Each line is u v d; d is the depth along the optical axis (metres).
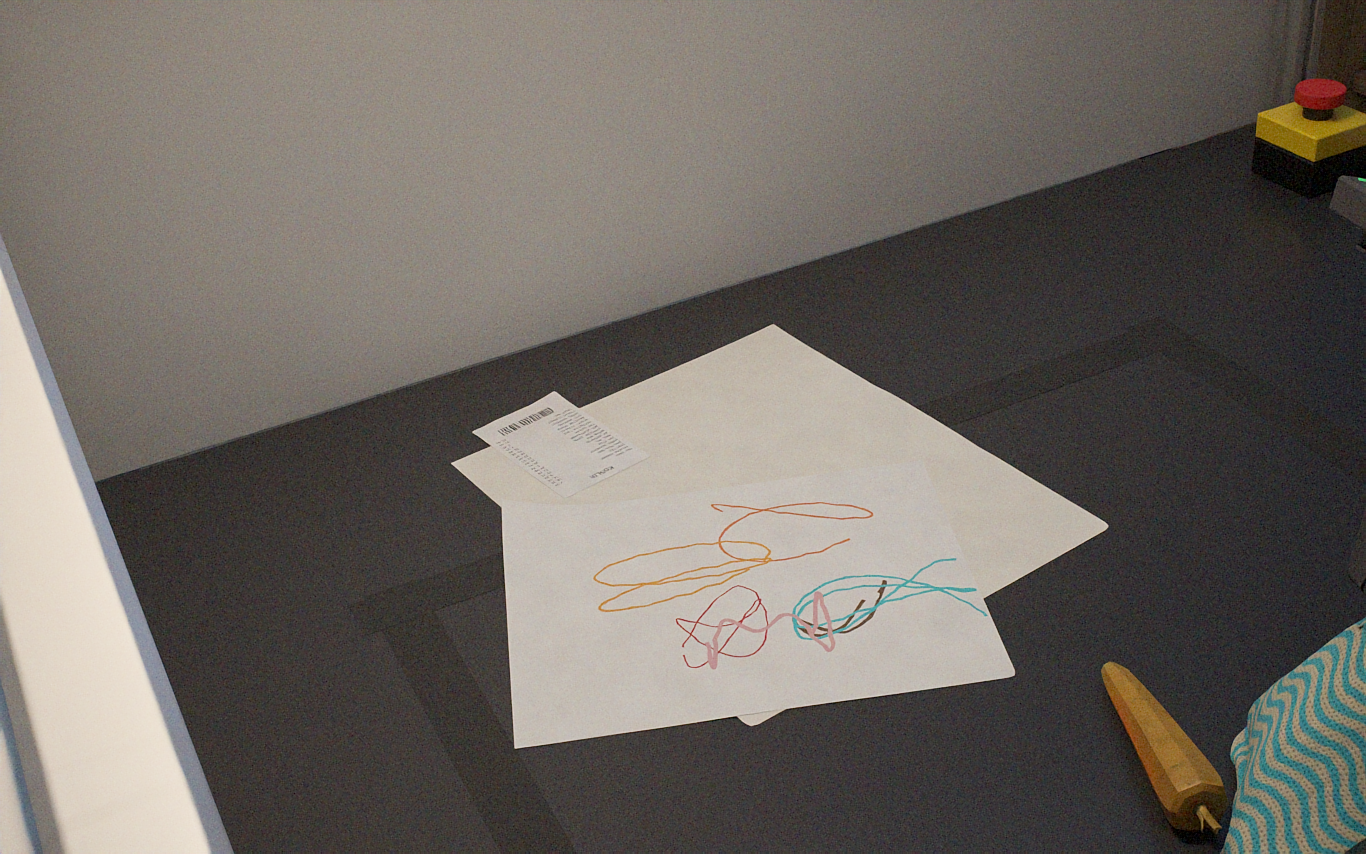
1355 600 0.959
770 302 1.309
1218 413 1.131
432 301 1.221
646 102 1.227
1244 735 0.872
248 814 0.882
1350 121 1.382
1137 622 0.958
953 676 0.930
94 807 0.114
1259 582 0.979
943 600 0.985
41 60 1.021
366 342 1.212
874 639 0.961
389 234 1.181
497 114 1.176
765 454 1.128
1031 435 1.126
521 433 1.174
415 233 1.190
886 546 1.033
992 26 1.339
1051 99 1.402
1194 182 1.431
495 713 0.934
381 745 0.919
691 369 1.232
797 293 1.318
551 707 0.934
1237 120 1.514
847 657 0.949
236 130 1.096
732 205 1.303
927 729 0.897
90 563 0.138
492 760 0.902
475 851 0.848
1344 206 0.717
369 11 1.100
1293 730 0.772
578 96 1.199
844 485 1.090
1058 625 0.961
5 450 0.154
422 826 0.866
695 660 0.957
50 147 1.047
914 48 1.314
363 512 1.109
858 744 0.892
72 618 0.132
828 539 1.043
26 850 0.121
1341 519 1.023
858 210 1.363
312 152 1.127
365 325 1.205
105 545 0.141
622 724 0.918
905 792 0.860
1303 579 0.978
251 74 1.084
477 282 1.231
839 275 1.338
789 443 1.136
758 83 1.263
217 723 0.945
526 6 1.149
